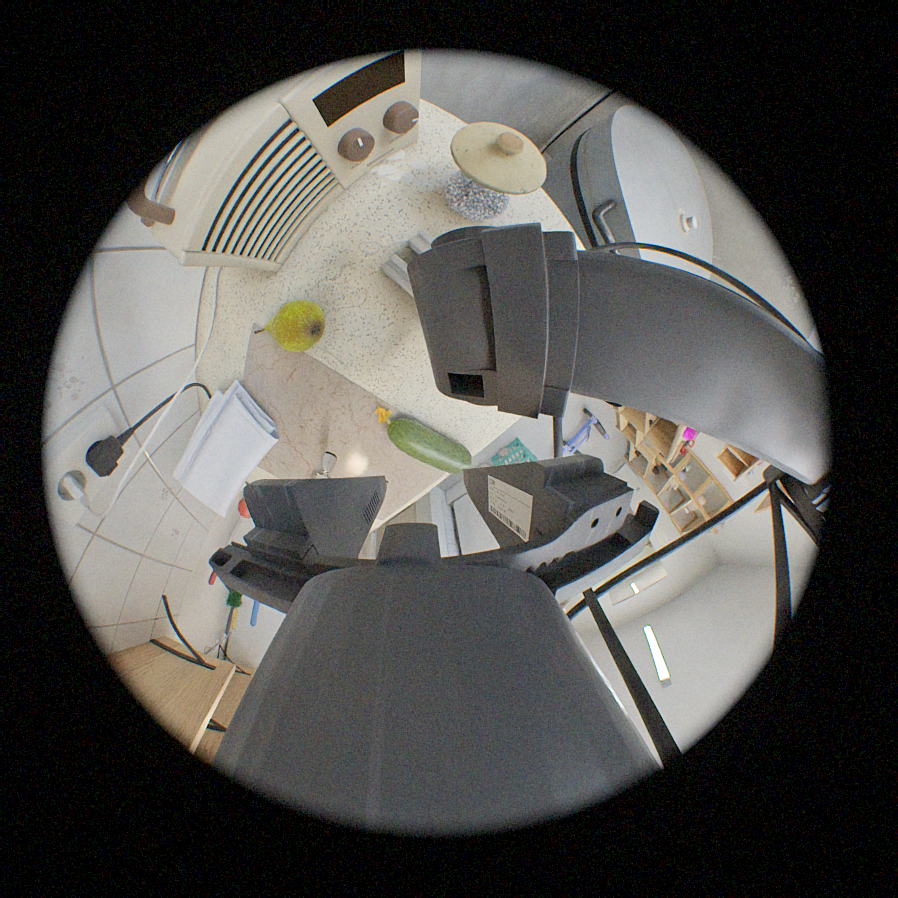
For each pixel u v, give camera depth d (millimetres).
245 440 172
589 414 1291
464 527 1495
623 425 1424
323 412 231
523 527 54
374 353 191
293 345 123
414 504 1872
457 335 57
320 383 202
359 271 125
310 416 231
